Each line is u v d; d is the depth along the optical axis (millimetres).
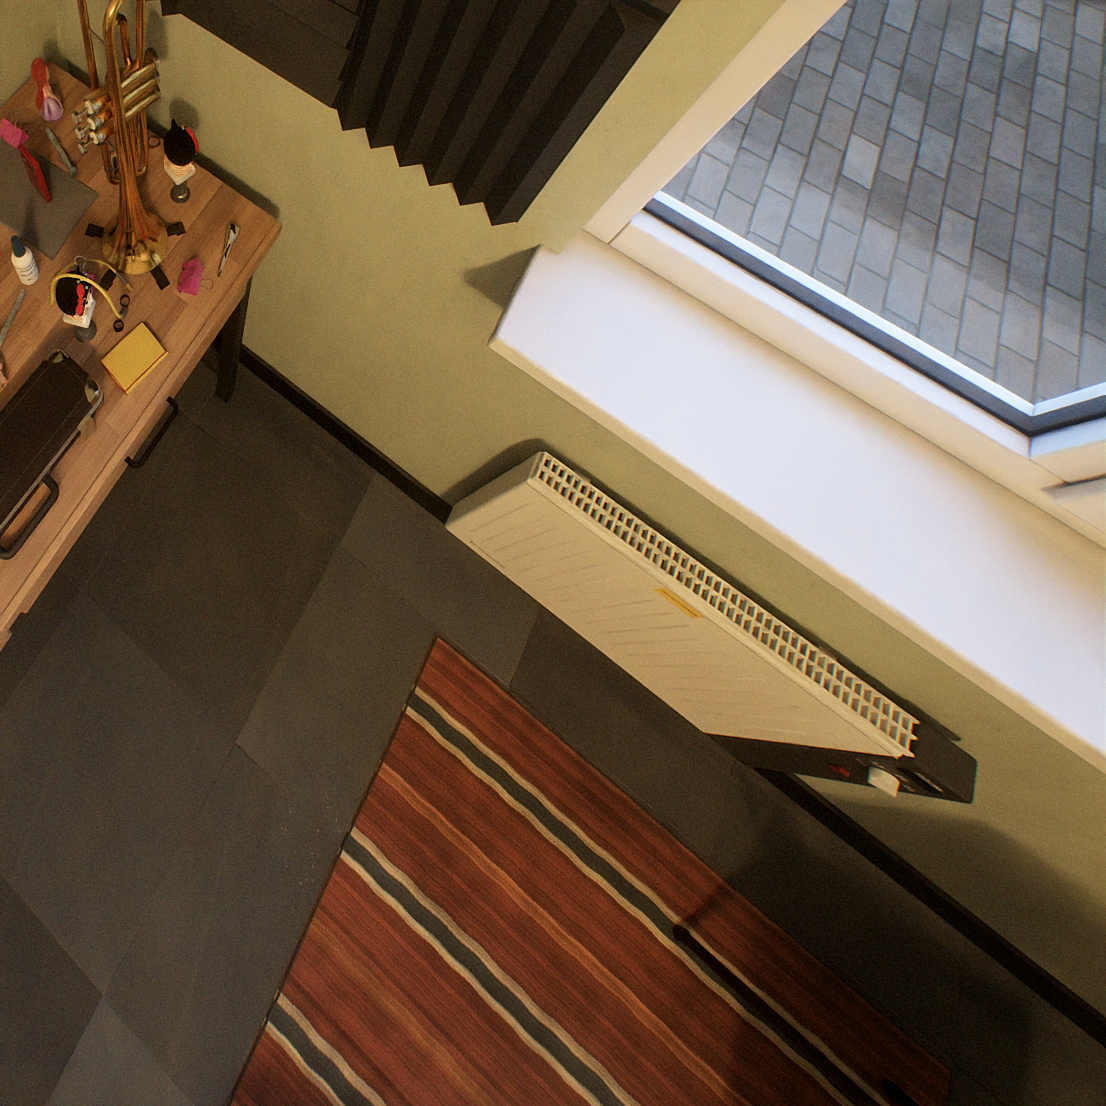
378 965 1322
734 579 1087
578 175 774
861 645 994
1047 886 1088
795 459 760
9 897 1367
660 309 839
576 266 864
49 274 1106
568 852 1401
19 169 1192
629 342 820
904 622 695
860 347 764
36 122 1241
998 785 1003
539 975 1318
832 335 770
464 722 1499
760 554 1005
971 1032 1292
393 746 1479
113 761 1467
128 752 1474
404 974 1317
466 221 941
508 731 1492
